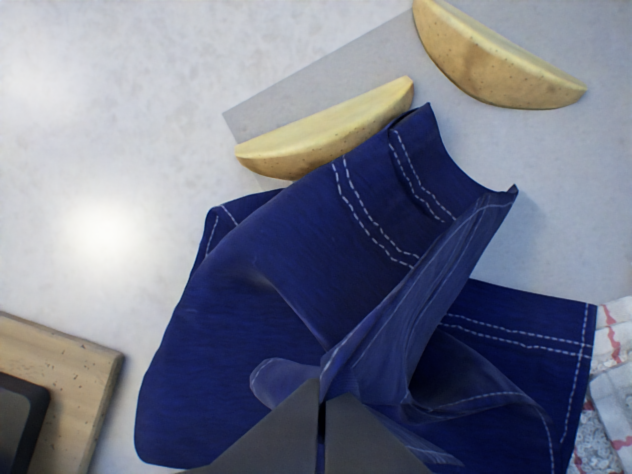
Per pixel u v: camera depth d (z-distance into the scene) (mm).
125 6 252
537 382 220
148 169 249
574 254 233
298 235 211
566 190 234
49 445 239
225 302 231
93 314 249
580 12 236
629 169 232
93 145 251
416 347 199
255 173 245
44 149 253
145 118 250
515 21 238
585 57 235
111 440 246
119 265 249
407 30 241
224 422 224
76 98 253
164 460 221
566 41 236
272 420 104
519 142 236
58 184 252
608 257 232
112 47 252
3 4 257
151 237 248
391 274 224
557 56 236
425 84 240
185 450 221
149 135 250
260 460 89
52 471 239
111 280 249
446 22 218
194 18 250
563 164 235
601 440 222
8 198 254
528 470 213
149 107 250
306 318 212
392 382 154
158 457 222
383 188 216
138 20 252
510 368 222
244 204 236
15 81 255
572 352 220
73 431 238
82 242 250
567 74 230
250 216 223
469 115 238
